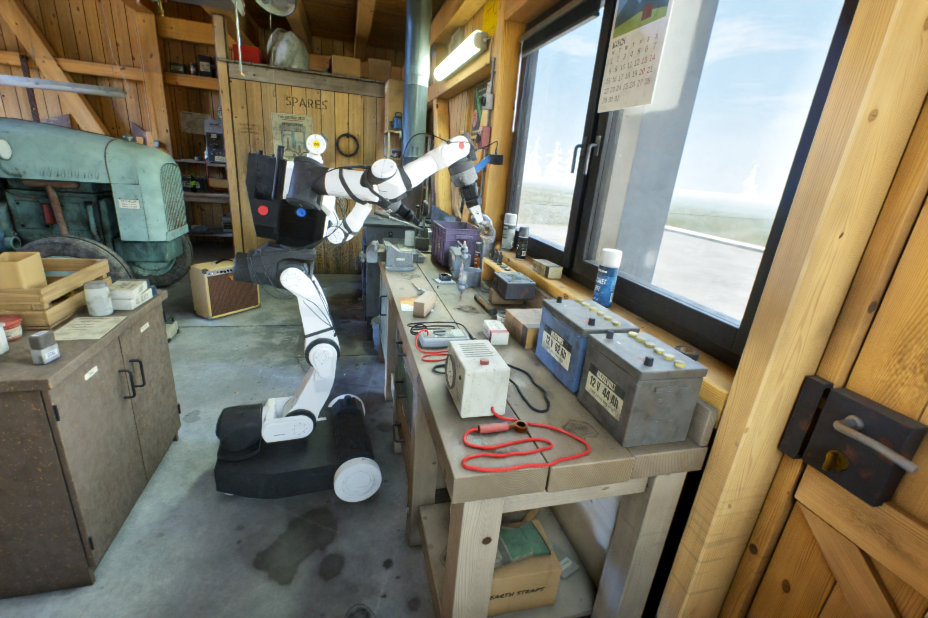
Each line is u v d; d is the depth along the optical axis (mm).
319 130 4676
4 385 1104
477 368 944
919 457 724
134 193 3142
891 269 759
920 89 692
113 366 1477
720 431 933
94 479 1363
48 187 3028
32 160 2881
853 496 801
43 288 1376
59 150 2915
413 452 1499
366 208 1794
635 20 1339
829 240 752
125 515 1551
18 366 1173
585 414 1043
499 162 1418
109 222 3272
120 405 1522
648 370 872
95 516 1367
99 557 1387
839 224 745
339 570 1509
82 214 3200
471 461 840
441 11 3597
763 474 939
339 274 5239
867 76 667
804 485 887
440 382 1132
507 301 1840
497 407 985
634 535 1058
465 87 3254
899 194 731
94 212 3221
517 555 1206
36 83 4289
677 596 1058
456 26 3434
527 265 1993
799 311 793
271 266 1599
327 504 1788
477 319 1626
